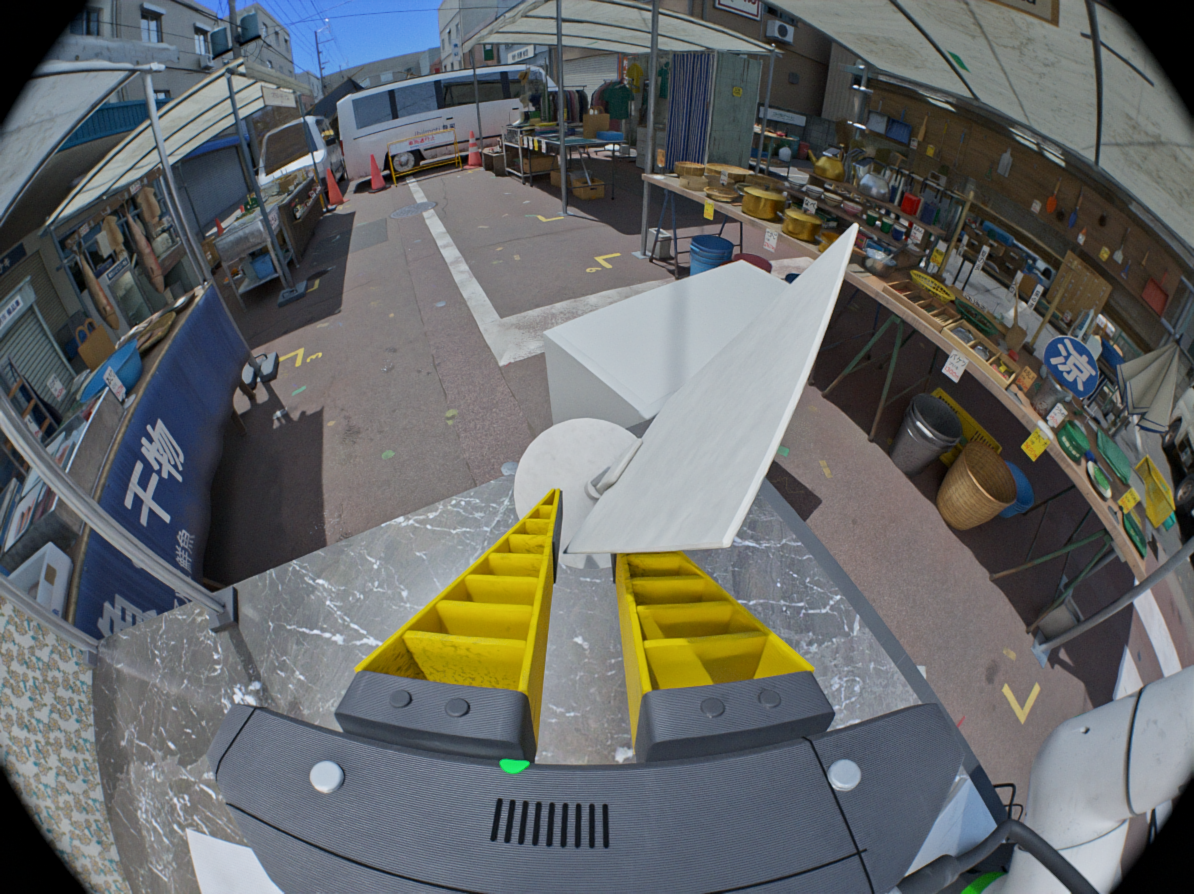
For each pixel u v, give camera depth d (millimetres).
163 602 686
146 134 1091
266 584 437
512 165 5169
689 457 81
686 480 72
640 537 74
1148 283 734
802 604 442
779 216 1758
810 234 1568
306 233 3610
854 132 2727
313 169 4567
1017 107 1058
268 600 422
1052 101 623
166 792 183
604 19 2738
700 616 96
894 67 1808
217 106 1792
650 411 715
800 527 517
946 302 1311
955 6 511
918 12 779
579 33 3514
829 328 2316
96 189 1056
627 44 4046
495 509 536
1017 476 1373
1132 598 463
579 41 4024
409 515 526
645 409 718
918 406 1507
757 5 5420
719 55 2893
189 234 1218
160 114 1014
